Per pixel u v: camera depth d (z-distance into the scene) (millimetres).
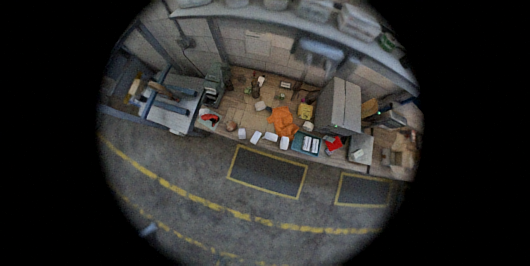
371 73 712
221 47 933
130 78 1353
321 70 918
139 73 1432
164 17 673
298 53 436
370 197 1626
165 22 726
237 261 1393
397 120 596
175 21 707
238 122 1039
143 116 1043
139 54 1282
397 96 710
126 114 818
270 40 782
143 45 1063
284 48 825
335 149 958
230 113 1057
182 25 760
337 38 362
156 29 806
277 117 1044
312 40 395
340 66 444
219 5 406
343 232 1500
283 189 1703
